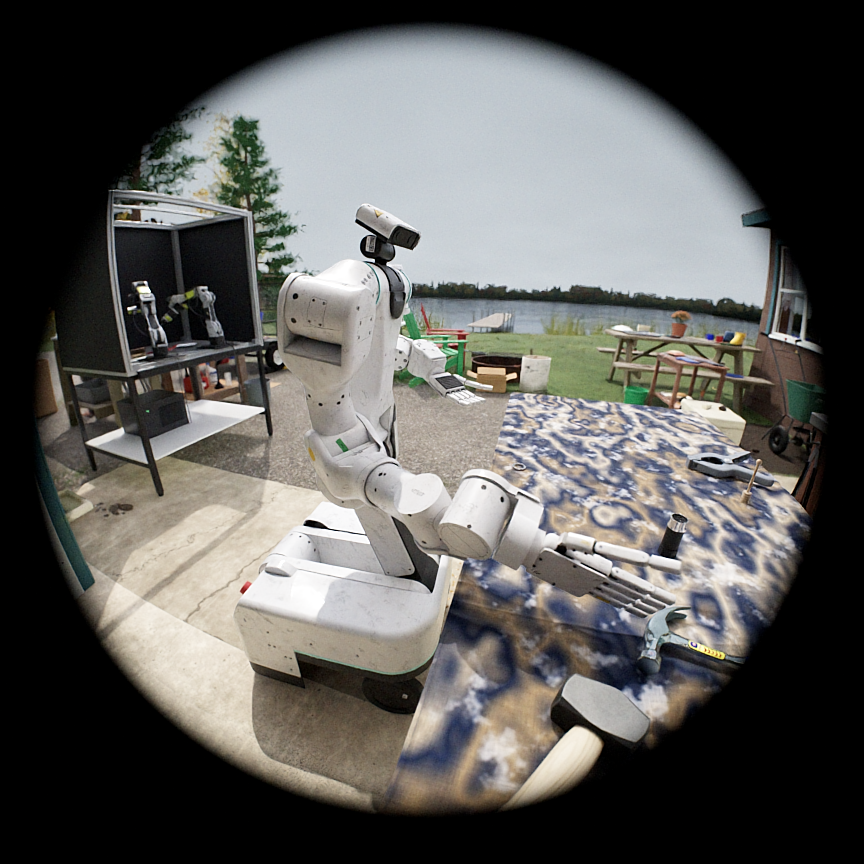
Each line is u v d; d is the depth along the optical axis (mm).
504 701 353
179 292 2671
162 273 2507
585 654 405
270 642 888
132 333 2356
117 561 1403
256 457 2471
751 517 663
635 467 890
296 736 843
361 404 795
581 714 296
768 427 3278
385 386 828
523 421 1206
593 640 424
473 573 542
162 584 1320
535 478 831
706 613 447
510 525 424
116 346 1608
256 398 3526
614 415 1288
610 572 395
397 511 484
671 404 3029
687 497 748
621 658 396
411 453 2592
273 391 4110
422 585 960
